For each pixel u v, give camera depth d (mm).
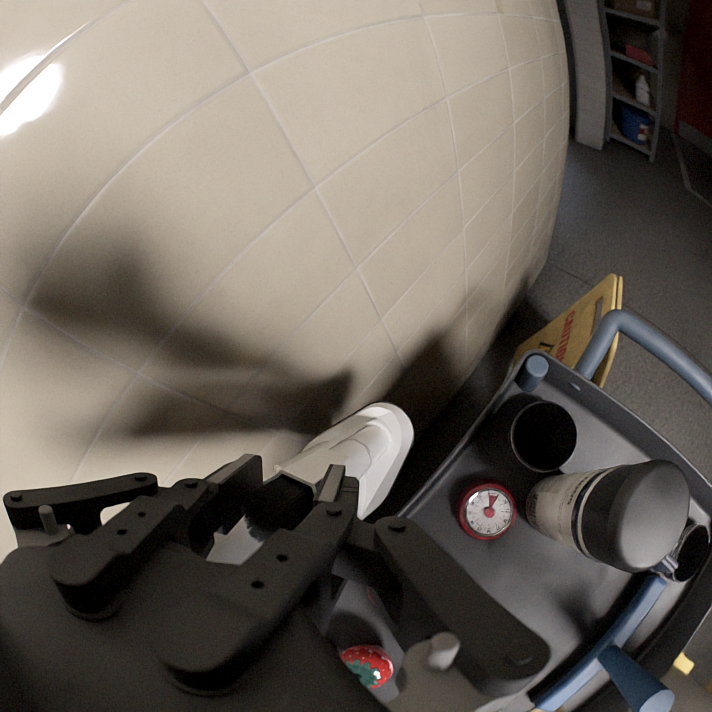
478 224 461
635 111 959
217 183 165
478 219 451
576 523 119
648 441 188
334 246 272
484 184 403
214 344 235
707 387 131
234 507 92
